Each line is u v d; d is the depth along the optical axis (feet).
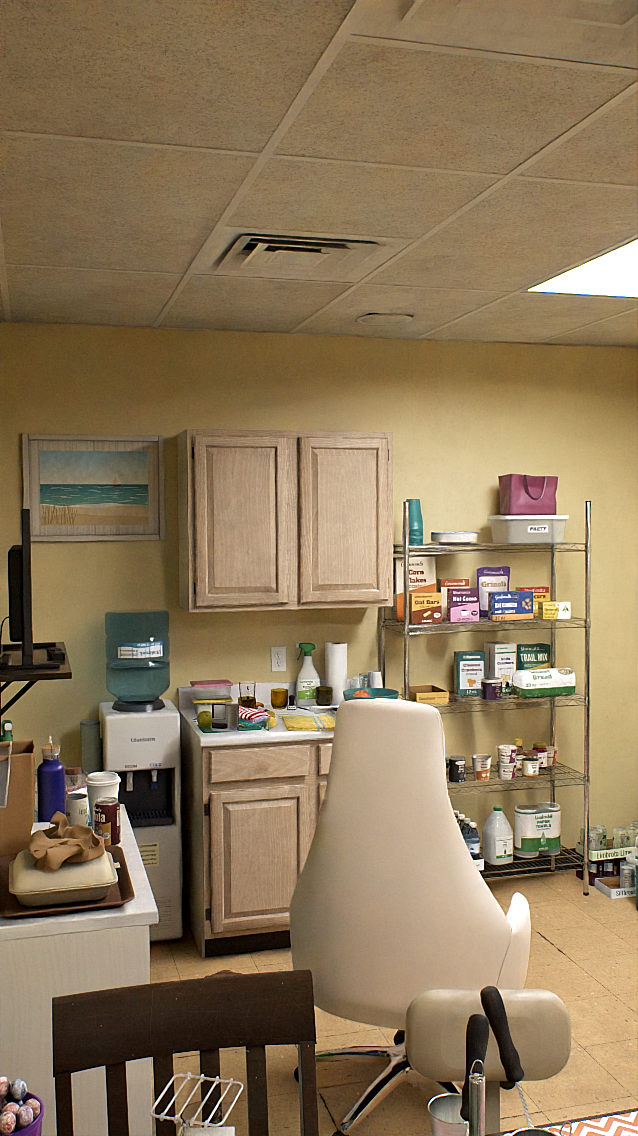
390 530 14.996
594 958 13.674
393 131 7.371
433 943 9.006
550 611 15.805
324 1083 10.706
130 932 7.310
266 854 13.605
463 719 16.518
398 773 9.016
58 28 5.789
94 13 5.619
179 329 15.061
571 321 14.705
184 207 9.159
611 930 14.589
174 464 15.128
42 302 13.179
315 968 9.510
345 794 9.186
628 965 13.456
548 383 16.652
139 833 14.030
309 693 15.460
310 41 5.968
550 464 16.724
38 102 6.822
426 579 15.861
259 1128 5.614
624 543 17.144
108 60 6.200
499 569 16.295
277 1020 5.728
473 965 9.074
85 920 7.216
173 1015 5.659
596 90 6.683
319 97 6.763
